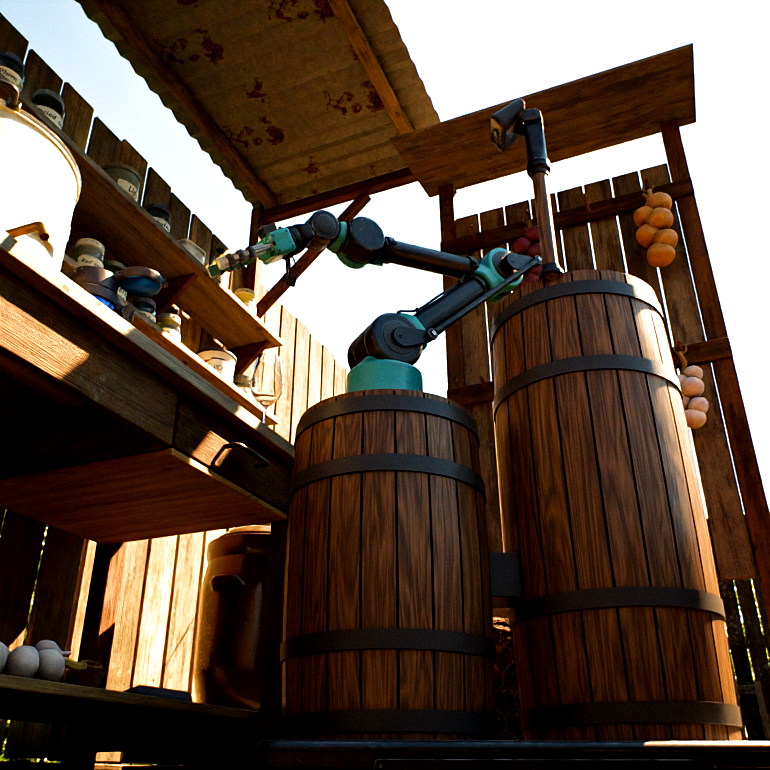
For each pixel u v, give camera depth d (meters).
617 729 1.203
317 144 2.858
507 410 1.557
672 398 1.489
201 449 1.504
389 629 1.219
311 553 1.327
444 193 2.780
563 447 1.417
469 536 1.350
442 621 1.247
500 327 1.661
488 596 1.357
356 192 2.968
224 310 2.563
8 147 1.271
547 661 1.307
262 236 1.685
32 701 1.220
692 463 1.459
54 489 1.586
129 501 1.654
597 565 1.307
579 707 1.238
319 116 2.757
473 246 2.616
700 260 2.280
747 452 2.007
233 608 1.930
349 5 2.354
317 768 1.093
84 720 1.590
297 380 3.293
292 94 2.657
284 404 3.146
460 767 1.095
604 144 2.653
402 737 1.162
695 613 1.283
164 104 2.689
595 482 1.366
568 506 1.371
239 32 2.428
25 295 1.157
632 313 1.539
